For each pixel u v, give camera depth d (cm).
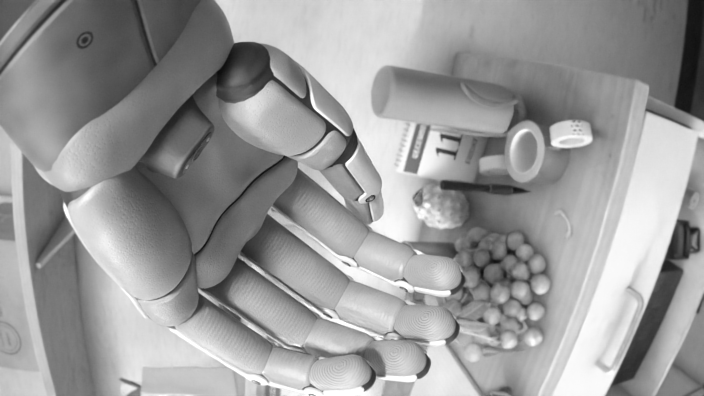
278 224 16.8
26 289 48.2
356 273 96.1
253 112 11.6
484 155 77.4
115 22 6.9
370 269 18.0
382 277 18.1
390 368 14.3
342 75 81.3
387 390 107.4
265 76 11.2
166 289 11.6
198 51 9.6
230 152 13.0
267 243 16.2
